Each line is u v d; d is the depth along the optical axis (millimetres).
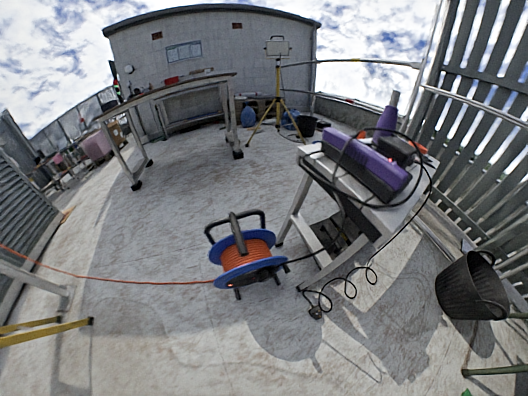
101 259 512
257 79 2477
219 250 420
